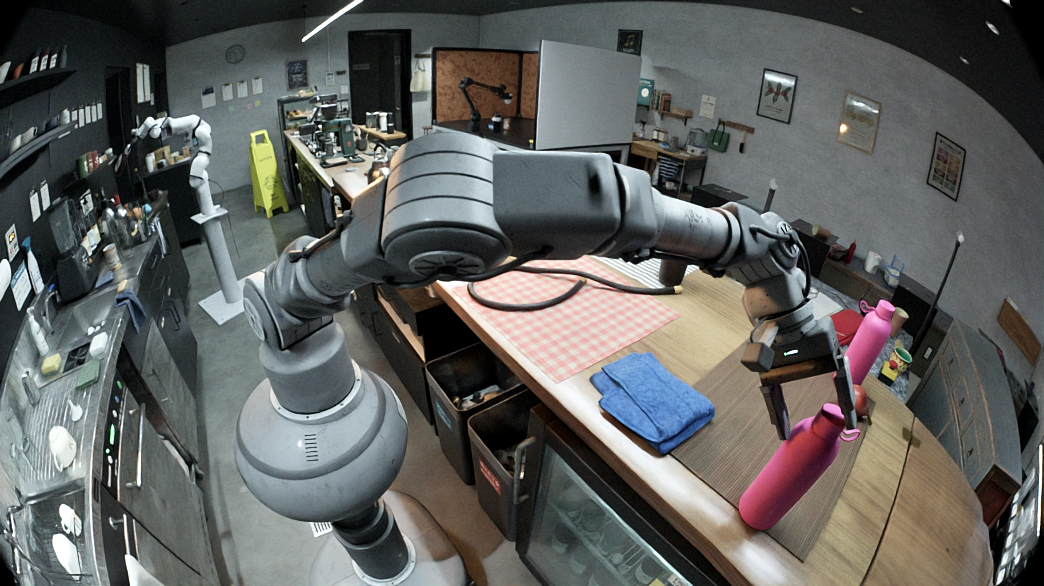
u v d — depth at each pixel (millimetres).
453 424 1323
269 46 4242
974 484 541
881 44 1785
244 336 2195
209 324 2263
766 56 2755
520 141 3430
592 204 270
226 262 2333
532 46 5145
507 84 4715
